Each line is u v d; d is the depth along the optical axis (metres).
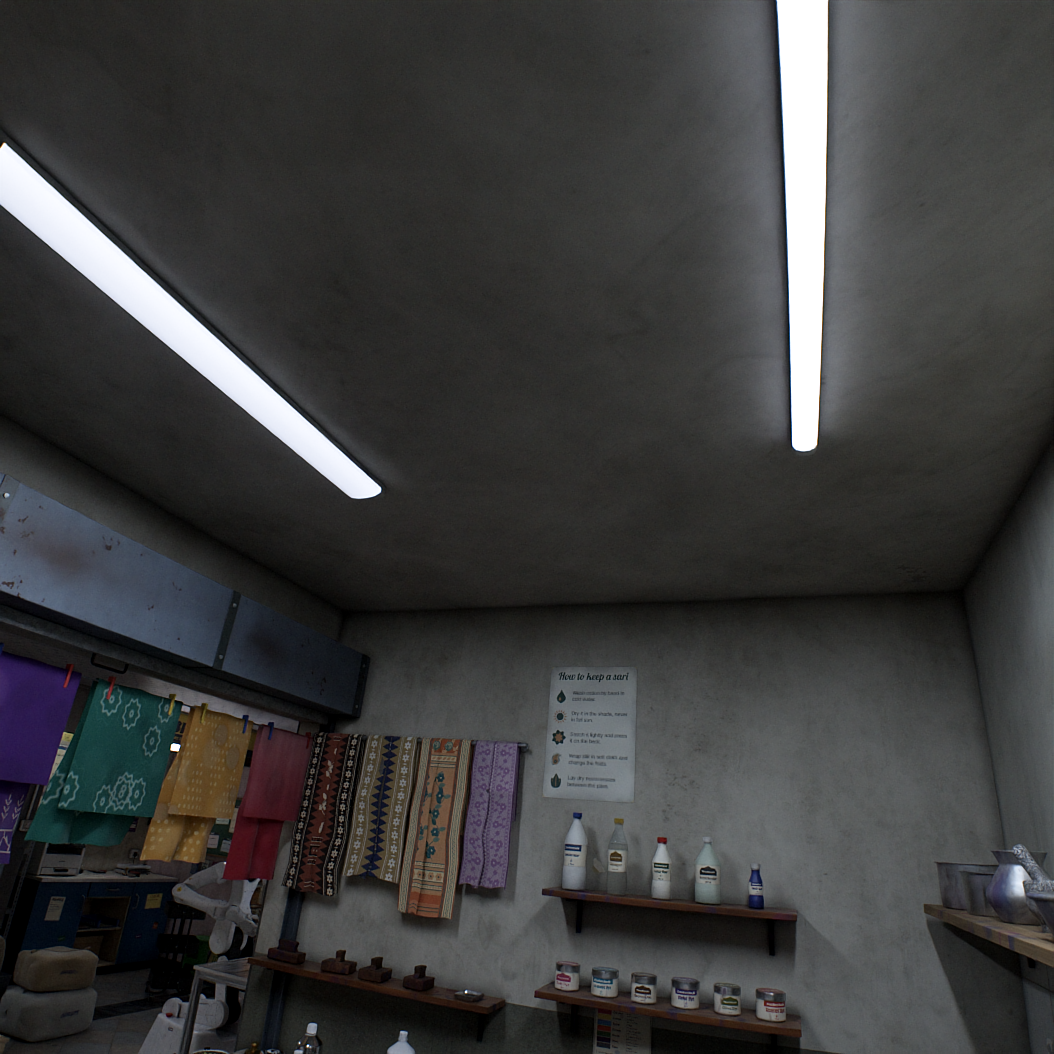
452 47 0.832
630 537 2.149
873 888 2.044
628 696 2.571
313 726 2.984
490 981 2.298
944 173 0.923
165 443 1.839
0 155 0.976
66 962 4.506
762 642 2.489
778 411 1.478
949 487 1.702
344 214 1.088
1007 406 1.382
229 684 2.406
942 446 1.539
